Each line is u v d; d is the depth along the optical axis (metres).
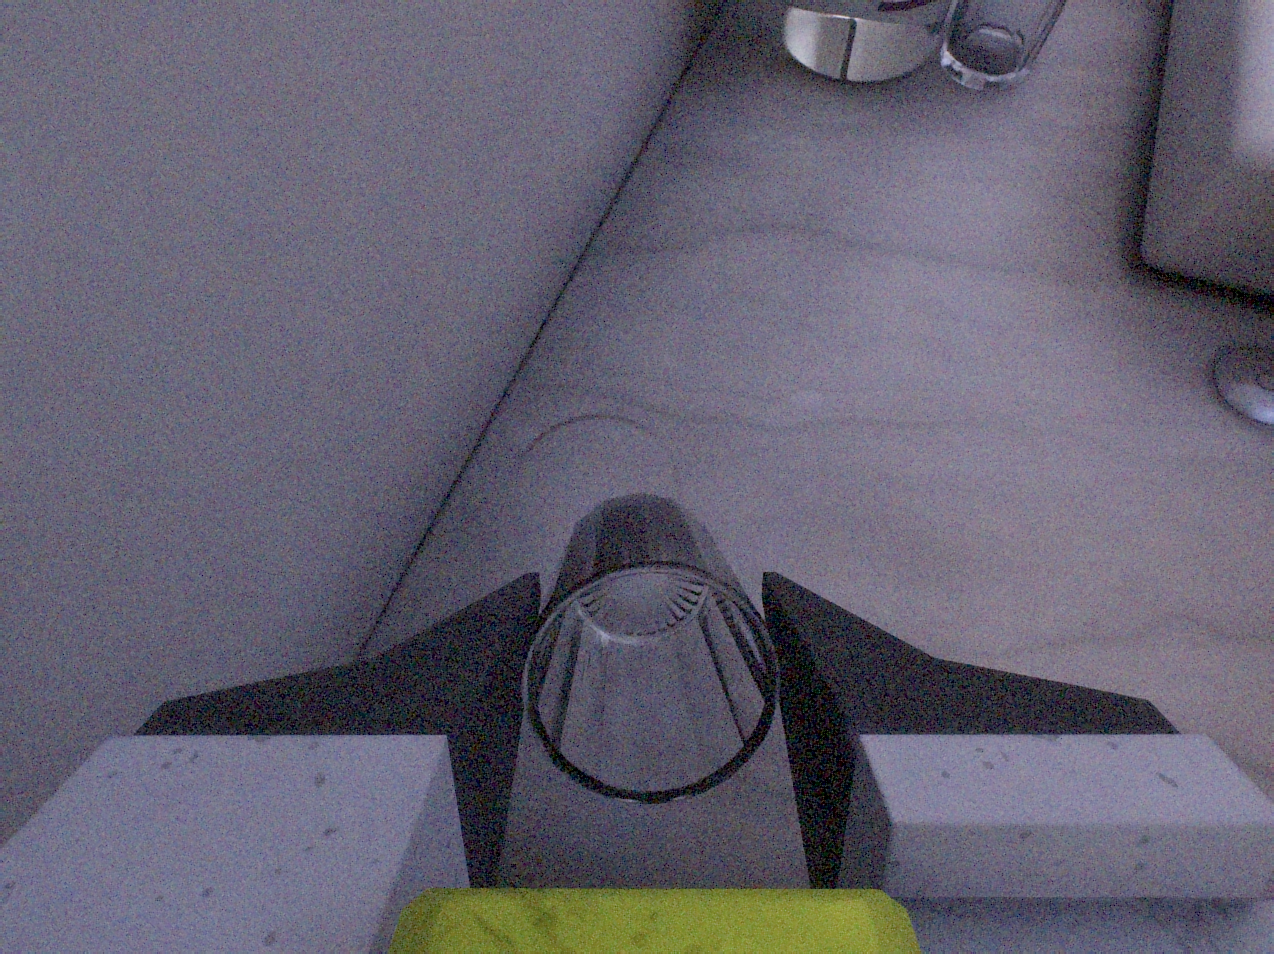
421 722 0.080
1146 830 0.064
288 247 0.136
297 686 0.088
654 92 0.299
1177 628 0.207
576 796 0.194
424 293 0.185
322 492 0.172
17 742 0.116
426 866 0.068
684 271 0.273
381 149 0.151
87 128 0.095
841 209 0.283
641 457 0.238
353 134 0.142
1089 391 0.242
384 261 0.165
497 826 0.098
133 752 0.073
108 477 0.115
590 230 0.282
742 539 0.224
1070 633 0.207
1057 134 0.296
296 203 0.134
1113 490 0.226
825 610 0.114
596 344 0.259
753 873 0.184
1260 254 0.231
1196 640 0.205
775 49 0.328
